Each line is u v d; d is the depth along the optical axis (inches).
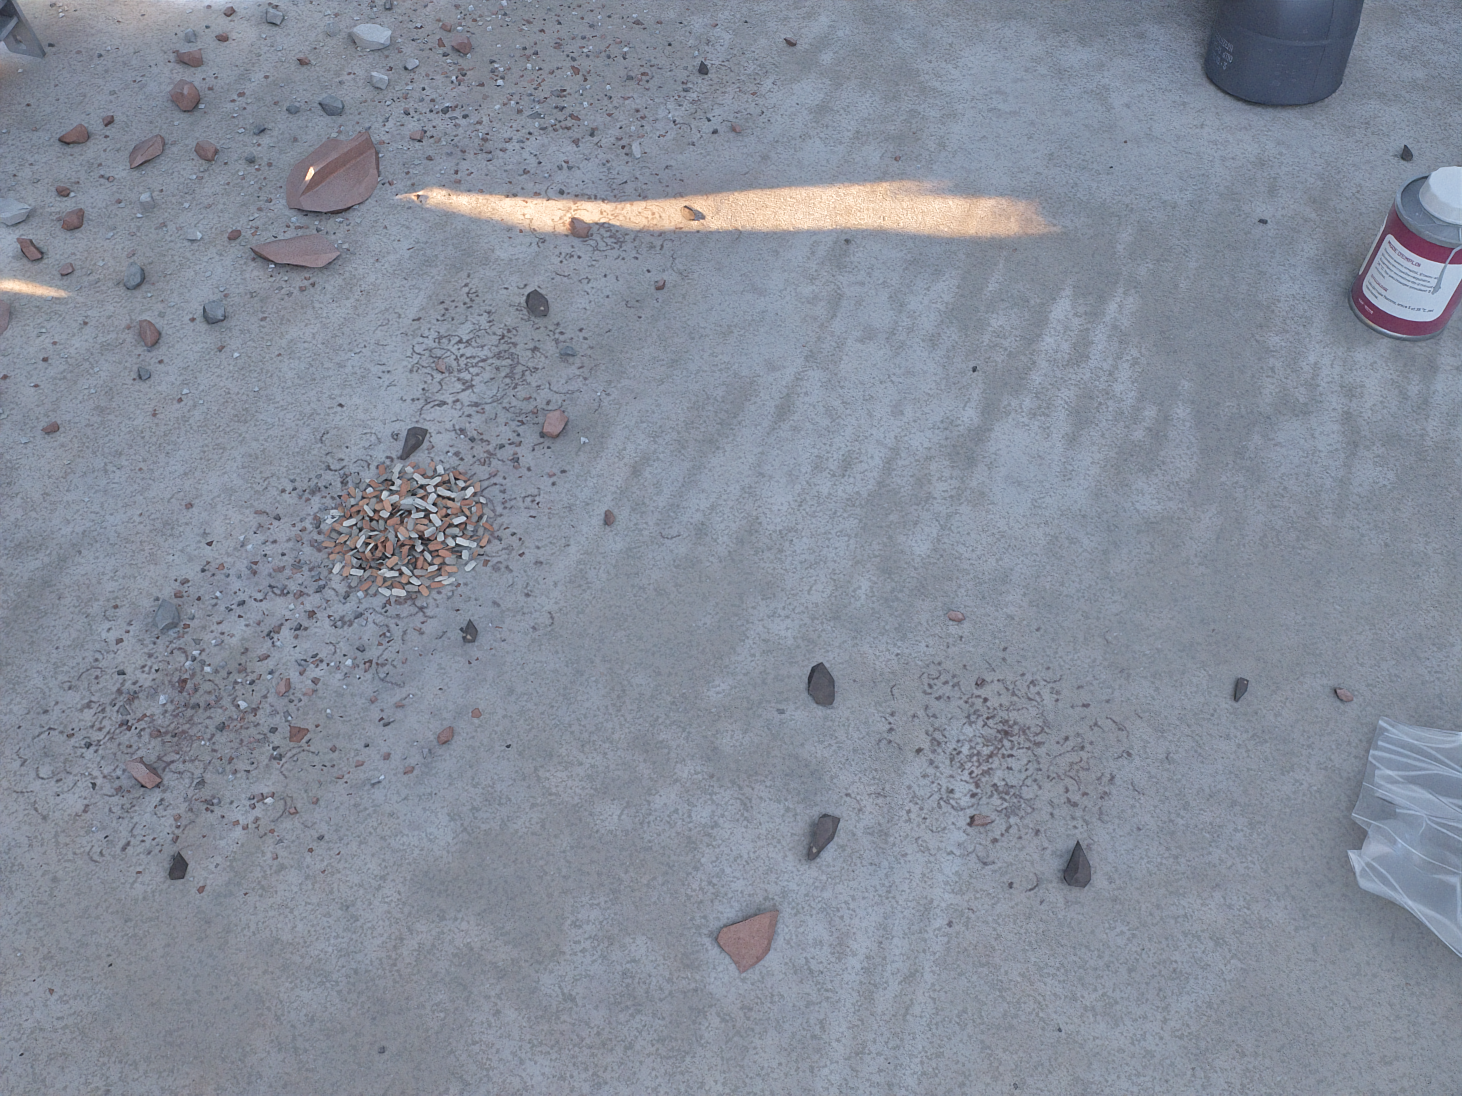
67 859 35.80
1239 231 49.57
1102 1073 32.85
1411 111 53.49
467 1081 32.68
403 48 55.48
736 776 37.23
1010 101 53.73
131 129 52.53
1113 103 53.68
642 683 38.86
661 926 34.85
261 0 57.29
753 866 35.77
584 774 37.24
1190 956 34.47
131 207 50.03
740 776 37.23
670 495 42.66
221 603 40.32
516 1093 32.53
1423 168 51.58
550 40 55.82
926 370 45.67
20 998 33.75
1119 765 37.47
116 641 39.47
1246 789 37.08
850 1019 33.55
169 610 39.66
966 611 40.28
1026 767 37.42
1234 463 43.48
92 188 50.61
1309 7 50.16
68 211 49.45
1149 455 43.65
